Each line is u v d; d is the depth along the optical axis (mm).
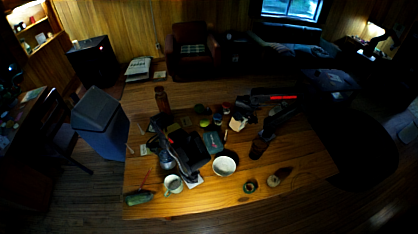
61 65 2274
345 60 3708
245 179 823
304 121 1112
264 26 2616
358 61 3563
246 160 900
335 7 2620
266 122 907
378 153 1709
